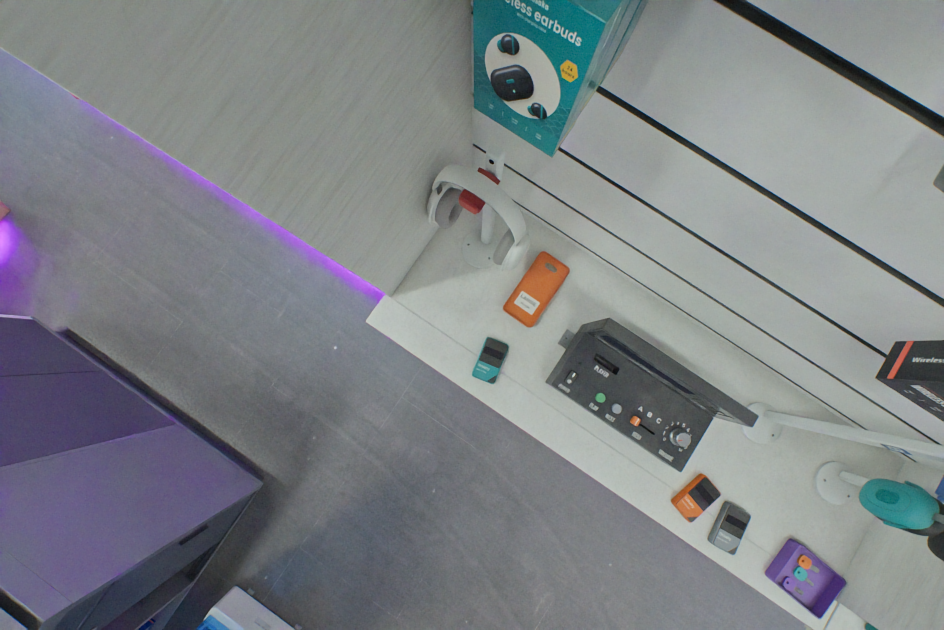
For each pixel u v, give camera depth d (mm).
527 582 1498
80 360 1431
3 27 119
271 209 275
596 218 556
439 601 1492
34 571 763
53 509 892
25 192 1652
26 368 1232
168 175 1659
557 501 1527
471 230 693
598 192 494
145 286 1612
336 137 292
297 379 1574
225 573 1502
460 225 694
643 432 608
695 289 566
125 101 159
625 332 538
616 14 172
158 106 171
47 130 1679
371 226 439
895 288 344
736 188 352
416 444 1549
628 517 1521
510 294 682
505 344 660
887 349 425
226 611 1376
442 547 1511
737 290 501
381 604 1491
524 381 667
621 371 617
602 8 164
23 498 873
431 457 1544
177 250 1627
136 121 167
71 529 876
